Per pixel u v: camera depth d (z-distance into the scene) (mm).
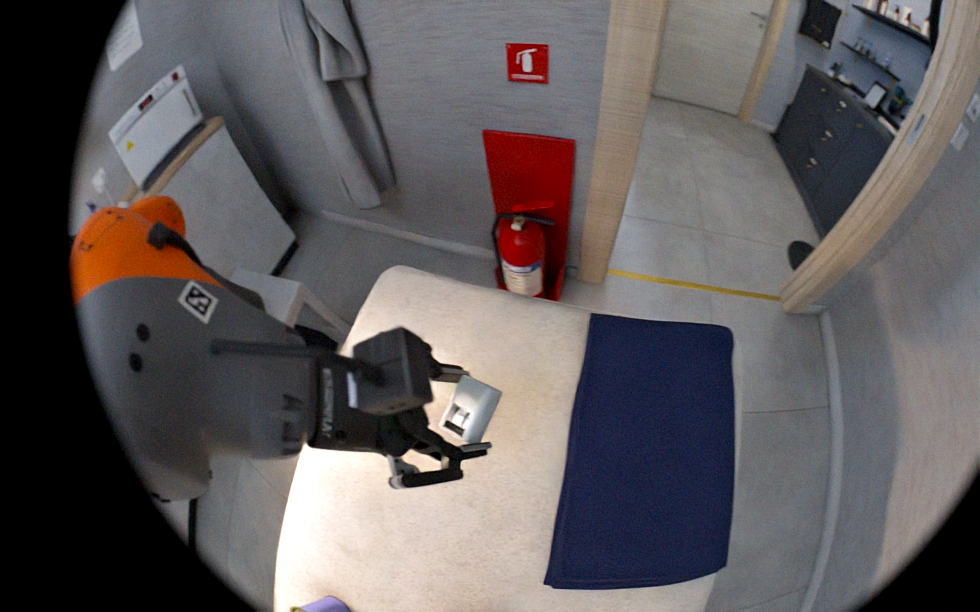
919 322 444
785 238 1409
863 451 465
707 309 1142
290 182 1247
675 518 241
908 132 434
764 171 1823
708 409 343
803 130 1614
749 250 1350
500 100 708
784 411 811
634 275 1252
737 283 1222
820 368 903
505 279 1039
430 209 1117
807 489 556
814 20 1310
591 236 1006
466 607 146
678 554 200
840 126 1189
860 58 1143
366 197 854
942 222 395
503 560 213
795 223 1492
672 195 1593
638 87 595
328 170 1081
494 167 849
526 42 579
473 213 1075
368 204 874
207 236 642
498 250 971
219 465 398
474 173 922
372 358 135
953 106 225
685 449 308
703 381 373
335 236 1340
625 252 1332
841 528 310
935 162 365
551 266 1170
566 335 449
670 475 285
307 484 230
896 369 489
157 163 364
